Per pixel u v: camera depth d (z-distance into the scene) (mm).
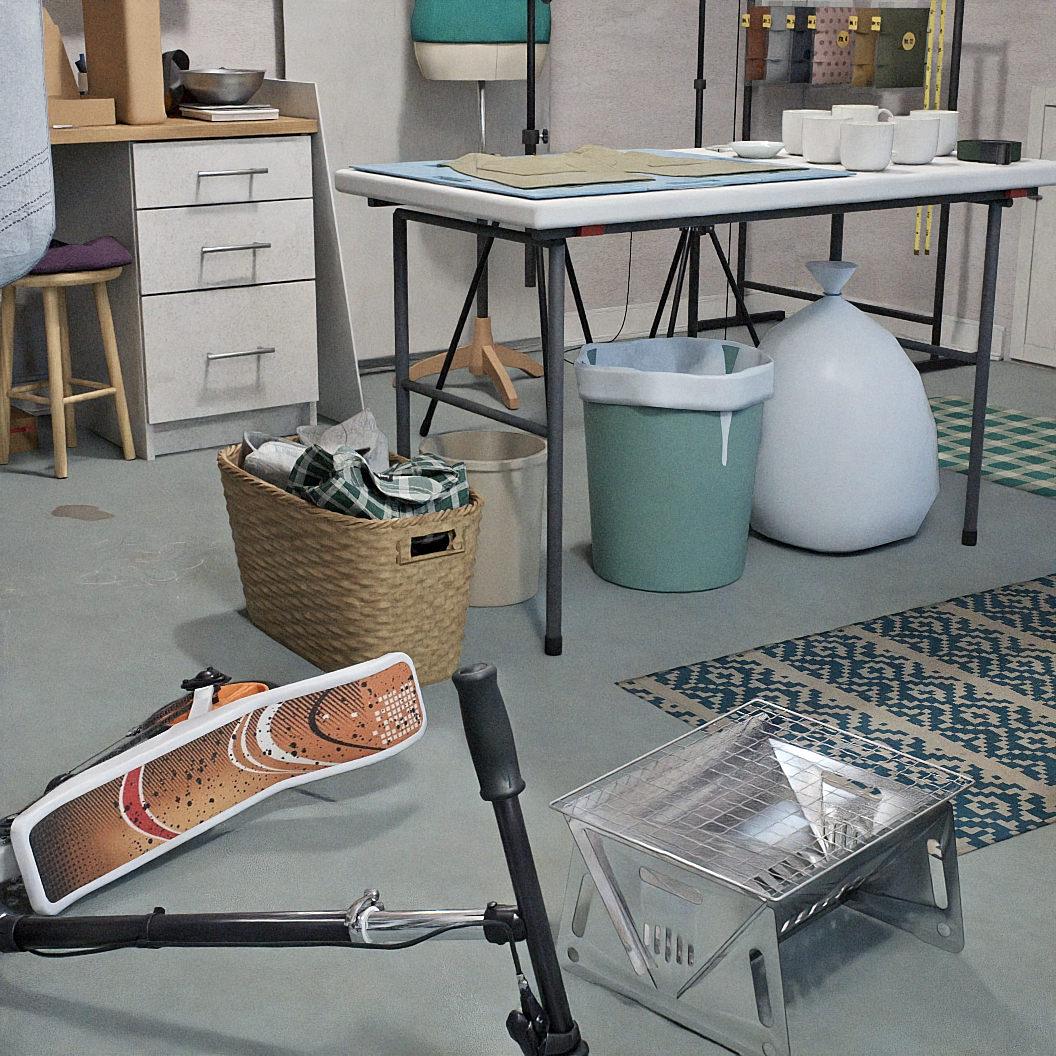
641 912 1853
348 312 4221
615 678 2788
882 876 2040
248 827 2287
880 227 5531
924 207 5368
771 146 3251
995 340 5205
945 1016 1871
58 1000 1894
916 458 3344
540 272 3969
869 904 2061
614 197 2660
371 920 1642
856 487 3308
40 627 3001
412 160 4857
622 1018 1865
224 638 2953
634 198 2675
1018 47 4985
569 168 2922
